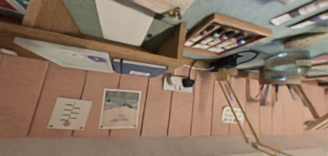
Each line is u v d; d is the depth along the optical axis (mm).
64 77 270
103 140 273
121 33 248
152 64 188
